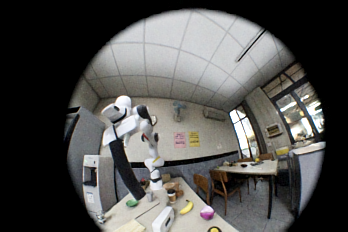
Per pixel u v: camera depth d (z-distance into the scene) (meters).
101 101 0.742
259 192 0.826
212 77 1.139
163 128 1.300
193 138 1.506
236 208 0.695
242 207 0.667
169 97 1.563
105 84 0.557
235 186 0.861
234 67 0.861
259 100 1.261
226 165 1.445
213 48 0.566
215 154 1.611
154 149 0.695
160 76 0.964
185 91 1.470
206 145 1.588
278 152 0.886
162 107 1.439
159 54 0.570
